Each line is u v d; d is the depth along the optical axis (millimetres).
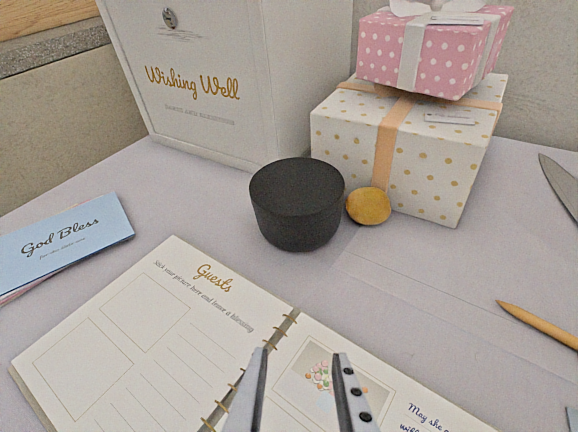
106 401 273
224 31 388
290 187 360
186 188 506
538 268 346
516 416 250
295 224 333
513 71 513
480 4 350
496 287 333
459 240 383
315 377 271
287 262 381
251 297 336
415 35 337
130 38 487
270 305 327
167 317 327
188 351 299
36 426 274
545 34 466
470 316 313
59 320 349
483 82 423
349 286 349
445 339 298
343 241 397
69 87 707
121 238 417
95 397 276
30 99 657
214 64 428
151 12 432
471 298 327
